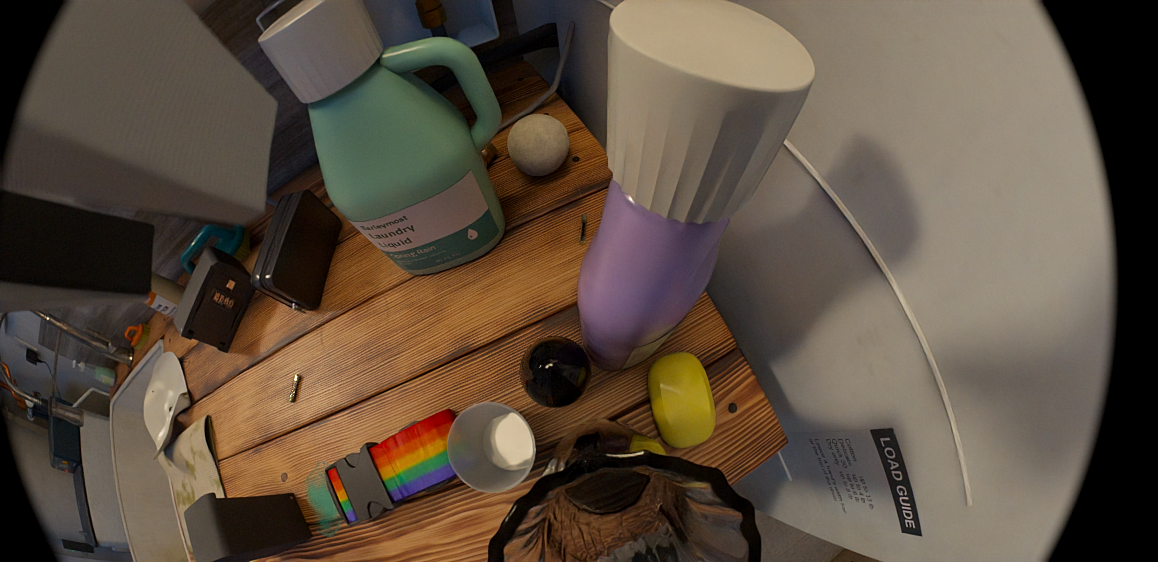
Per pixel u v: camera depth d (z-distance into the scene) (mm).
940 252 86
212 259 282
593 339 190
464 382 281
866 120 103
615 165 99
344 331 314
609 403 262
